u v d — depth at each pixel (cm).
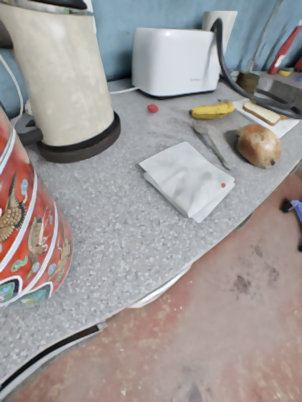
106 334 81.3
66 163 29.0
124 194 25.5
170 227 22.7
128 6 37.7
